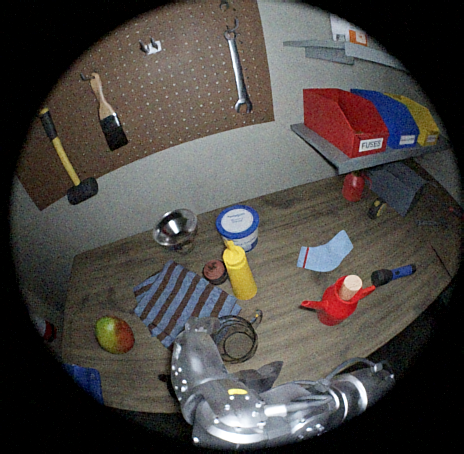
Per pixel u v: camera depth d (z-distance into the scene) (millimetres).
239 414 77
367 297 421
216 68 386
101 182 530
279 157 645
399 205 557
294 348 383
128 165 526
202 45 333
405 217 554
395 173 637
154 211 668
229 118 492
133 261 622
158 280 518
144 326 463
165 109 429
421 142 425
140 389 334
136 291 518
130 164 526
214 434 63
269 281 513
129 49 285
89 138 405
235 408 84
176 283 510
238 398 95
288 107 524
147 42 288
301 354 369
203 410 83
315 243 565
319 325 408
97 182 524
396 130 379
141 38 275
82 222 600
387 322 358
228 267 392
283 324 428
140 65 326
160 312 460
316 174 735
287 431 66
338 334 380
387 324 355
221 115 481
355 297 316
